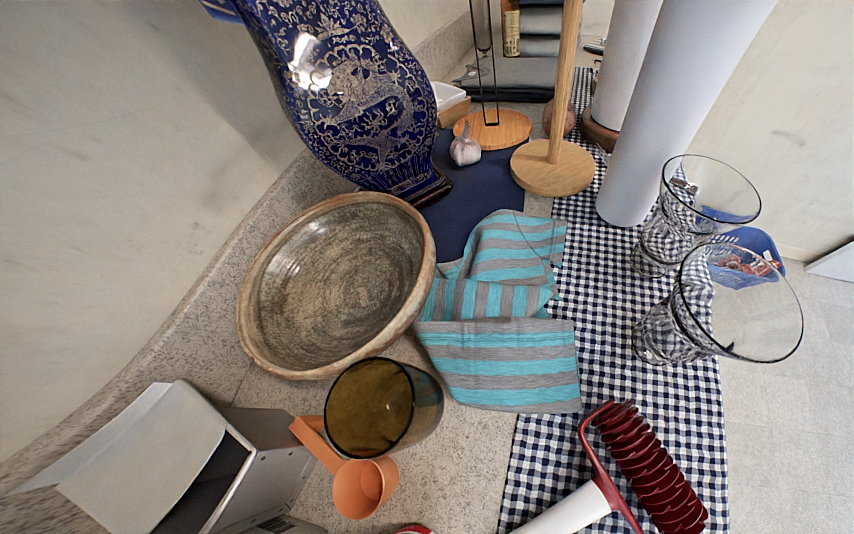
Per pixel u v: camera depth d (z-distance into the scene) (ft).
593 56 1.924
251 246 0.757
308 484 0.663
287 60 0.481
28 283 0.435
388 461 0.659
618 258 0.968
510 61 1.630
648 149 0.690
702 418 0.713
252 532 0.510
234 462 0.622
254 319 0.686
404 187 0.979
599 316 0.867
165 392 0.516
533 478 0.670
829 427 3.230
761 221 3.994
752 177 3.314
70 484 0.440
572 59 0.728
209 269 0.651
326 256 0.894
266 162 0.782
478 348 0.752
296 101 0.536
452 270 0.913
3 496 0.411
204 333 0.652
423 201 1.044
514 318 0.752
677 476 0.534
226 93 0.624
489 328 0.757
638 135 0.676
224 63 0.609
